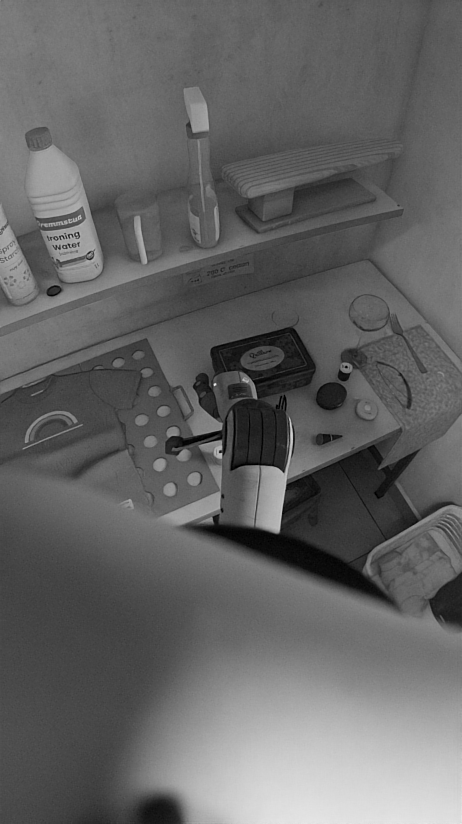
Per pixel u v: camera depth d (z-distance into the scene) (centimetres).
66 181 54.0
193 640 5.2
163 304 110.9
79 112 64.3
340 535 164.8
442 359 106.0
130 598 5.5
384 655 5.2
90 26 53.6
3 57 51.9
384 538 163.7
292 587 6.1
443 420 104.9
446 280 102.5
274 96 75.9
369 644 5.3
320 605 5.8
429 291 110.1
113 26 54.9
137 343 109.1
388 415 97.7
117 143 71.9
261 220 75.9
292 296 118.4
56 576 5.6
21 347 100.7
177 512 86.0
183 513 85.9
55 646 5.1
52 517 6.2
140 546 6.1
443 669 5.1
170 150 77.5
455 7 63.9
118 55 59.1
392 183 105.5
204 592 5.7
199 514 85.8
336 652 5.2
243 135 80.9
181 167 81.5
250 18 61.5
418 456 144.9
